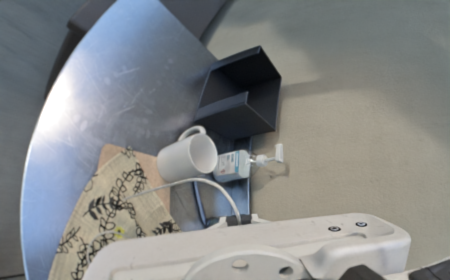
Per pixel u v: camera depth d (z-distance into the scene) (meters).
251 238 0.098
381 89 0.476
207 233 0.094
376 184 0.478
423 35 0.471
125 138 0.151
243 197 0.469
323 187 0.480
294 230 0.116
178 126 0.269
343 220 0.142
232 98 0.307
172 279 0.055
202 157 0.303
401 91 0.475
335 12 0.477
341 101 0.478
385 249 0.095
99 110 0.079
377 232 0.124
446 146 0.473
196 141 0.275
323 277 0.079
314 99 0.480
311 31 0.479
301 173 0.481
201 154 0.301
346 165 0.479
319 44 0.479
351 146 0.478
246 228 0.109
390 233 0.115
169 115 0.238
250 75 0.403
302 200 0.482
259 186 0.484
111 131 0.118
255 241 0.096
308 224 0.127
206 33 0.491
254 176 0.484
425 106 0.474
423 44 0.472
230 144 0.455
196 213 0.344
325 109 0.479
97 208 0.112
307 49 0.480
